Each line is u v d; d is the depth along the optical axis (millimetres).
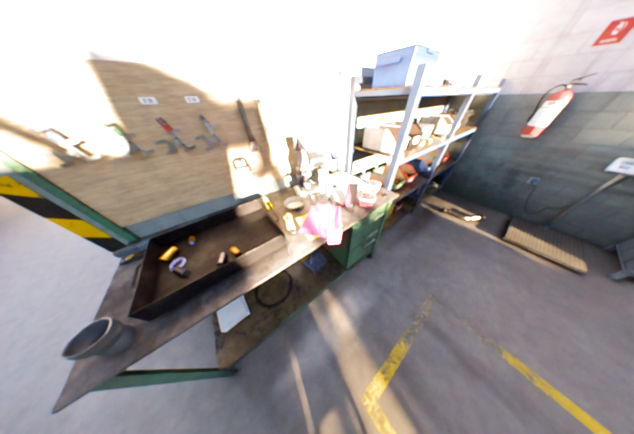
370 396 879
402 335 1098
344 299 1307
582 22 1275
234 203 995
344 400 871
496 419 805
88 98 485
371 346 1055
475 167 2222
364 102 1227
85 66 456
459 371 948
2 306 1346
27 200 524
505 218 2080
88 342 392
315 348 1056
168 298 462
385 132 1077
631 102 1258
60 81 445
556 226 1856
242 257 567
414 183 1731
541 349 1017
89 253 1805
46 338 1149
